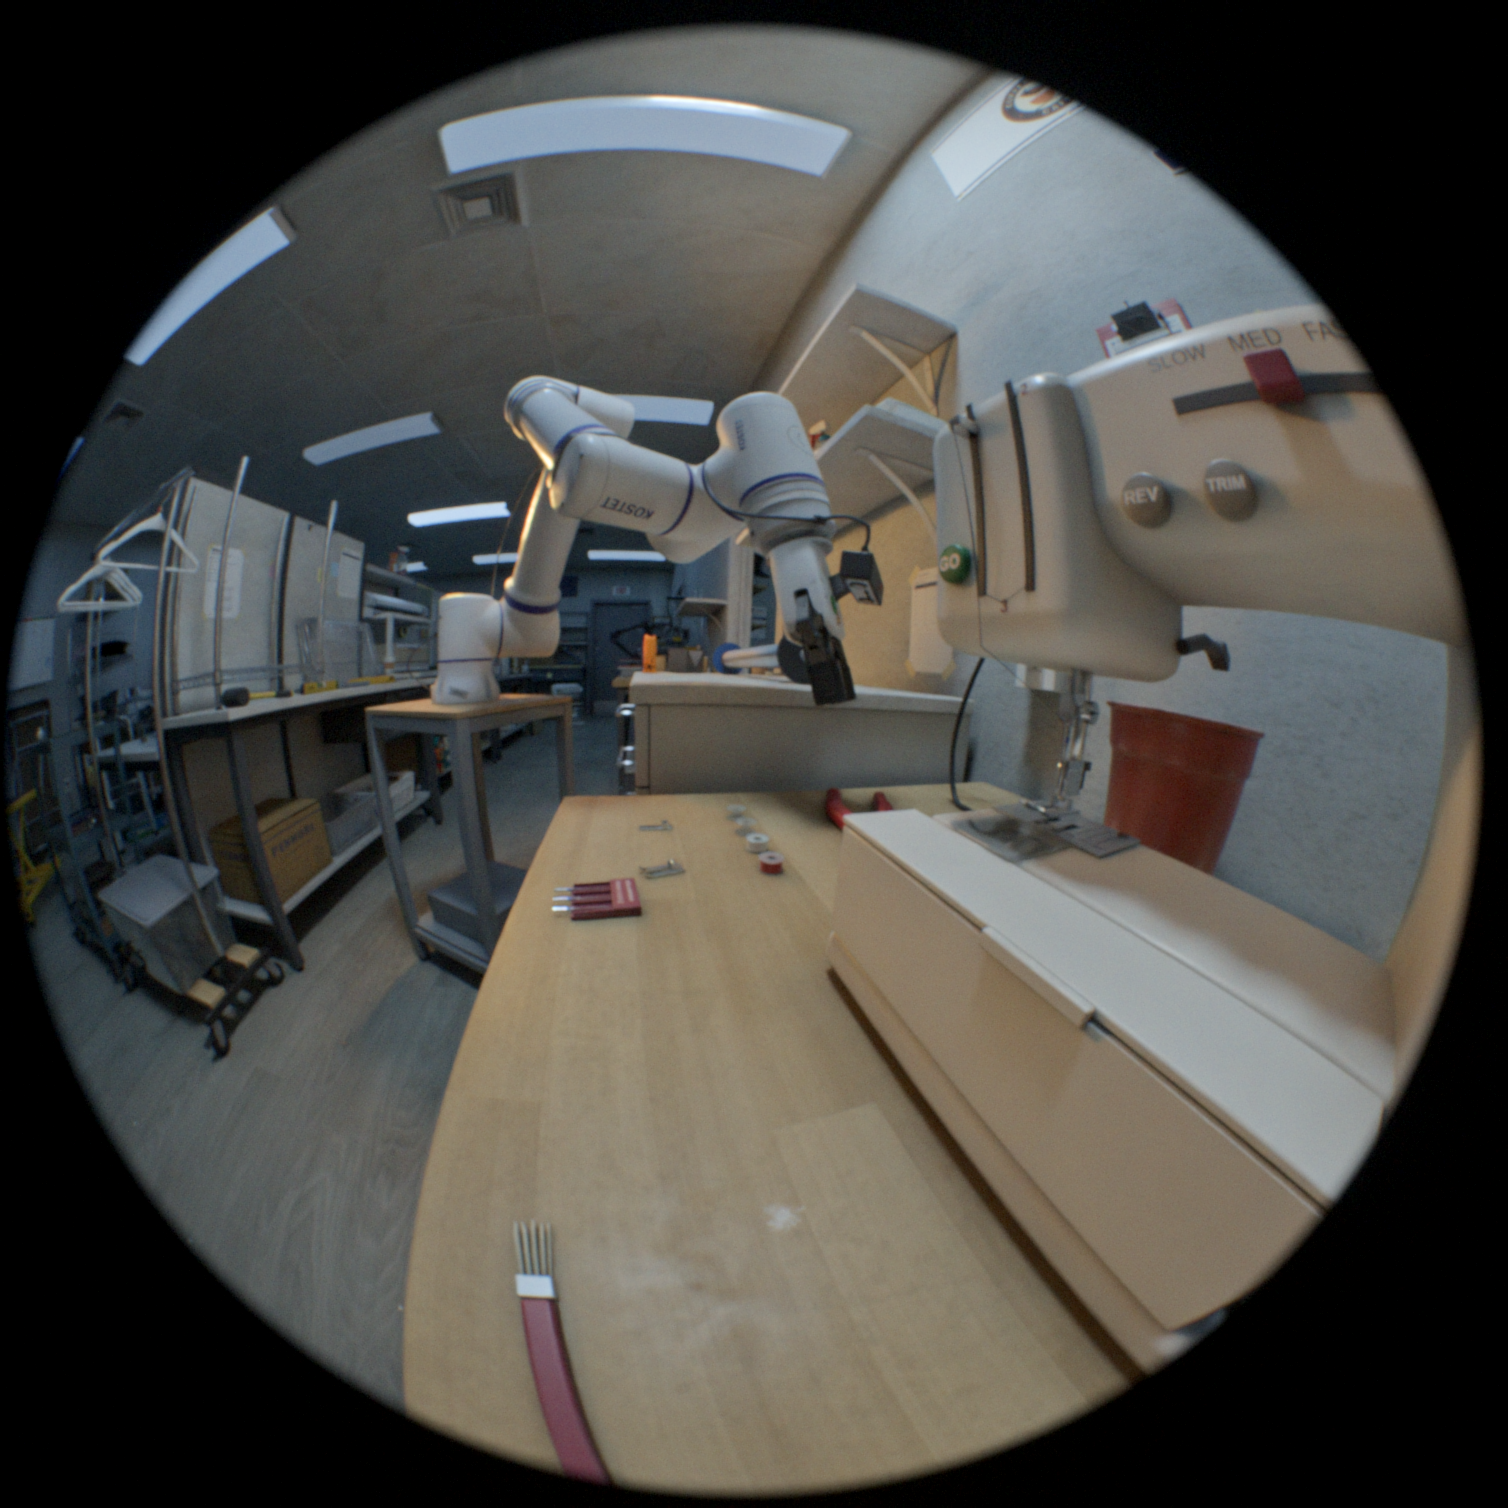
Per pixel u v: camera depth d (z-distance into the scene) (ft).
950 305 1.563
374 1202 0.882
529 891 0.880
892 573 2.934
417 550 14.613
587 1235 0.216
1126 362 0.180
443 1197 0.202
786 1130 0.377
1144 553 0.280
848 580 1.199
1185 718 0.630
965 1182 0.269
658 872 1.036
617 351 4.964
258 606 2.945
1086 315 0.771
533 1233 0.195
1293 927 0.171
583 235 2.158
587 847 1.146
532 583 3.069
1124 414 0.217
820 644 1.238
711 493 1.339
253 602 2.823
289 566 3.417
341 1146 1.129
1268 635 0.606
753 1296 0.167
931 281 1.596
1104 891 0.354
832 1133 0.369
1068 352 0.999
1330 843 0.375
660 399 6.643
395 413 4.919
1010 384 0.319
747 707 1.838
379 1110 1.594
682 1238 0.231
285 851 2.791
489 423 6.554
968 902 0.366
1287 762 0.574
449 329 3.227
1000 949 0.296
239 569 2.382
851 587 1.285
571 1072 0.435
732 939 0.779
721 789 1.891
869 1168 0.314
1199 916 0.263
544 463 9.124
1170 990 0.187
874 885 0.528
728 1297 0.165
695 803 1.587
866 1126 0.375
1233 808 0.591
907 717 2.047
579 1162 0.305
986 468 0.408
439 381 4.498
